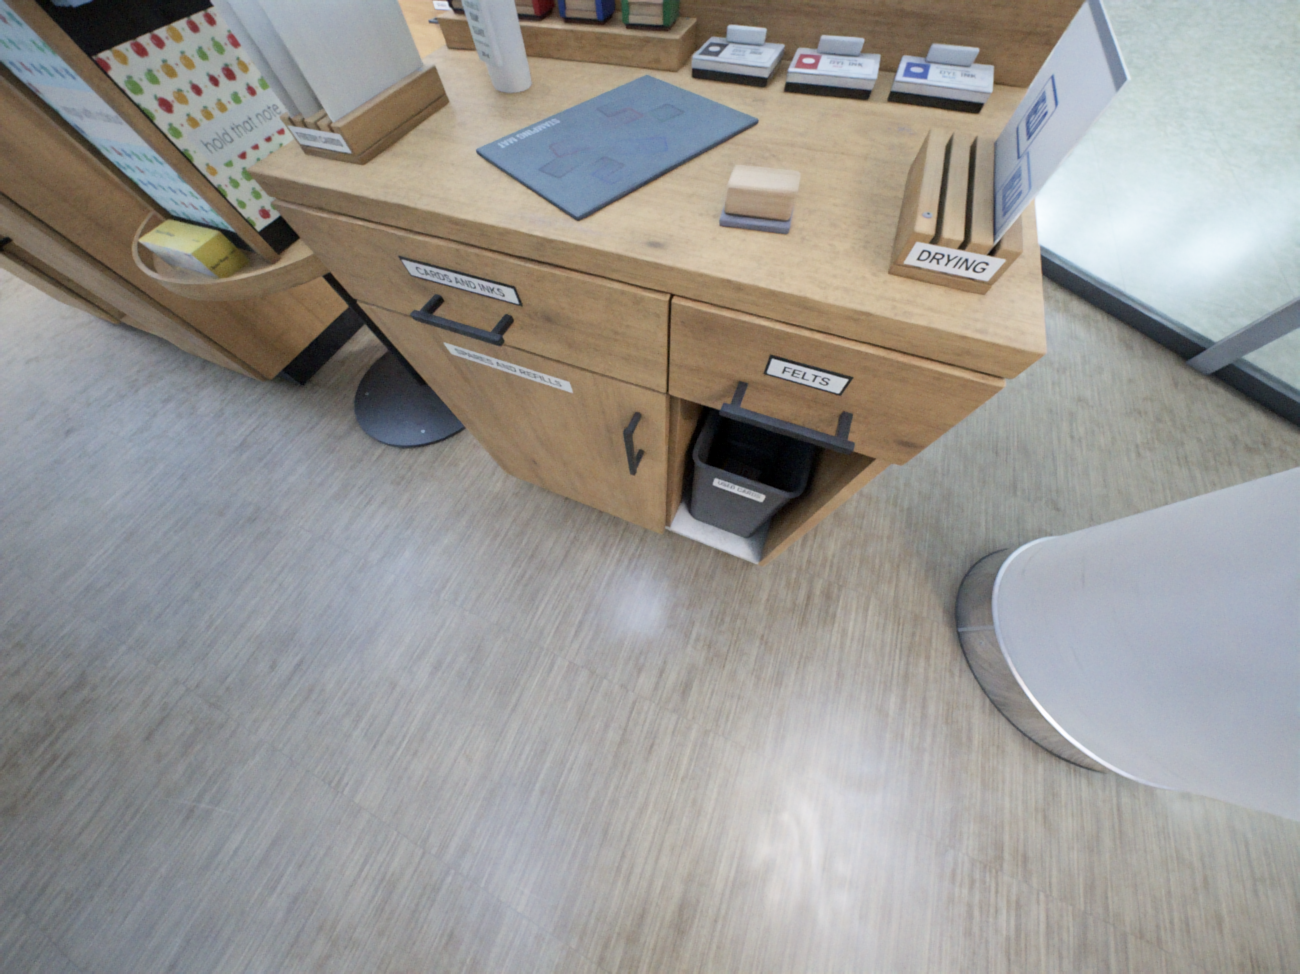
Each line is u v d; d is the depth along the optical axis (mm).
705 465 677
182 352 1503
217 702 938
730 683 913
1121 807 781
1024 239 296
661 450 574
